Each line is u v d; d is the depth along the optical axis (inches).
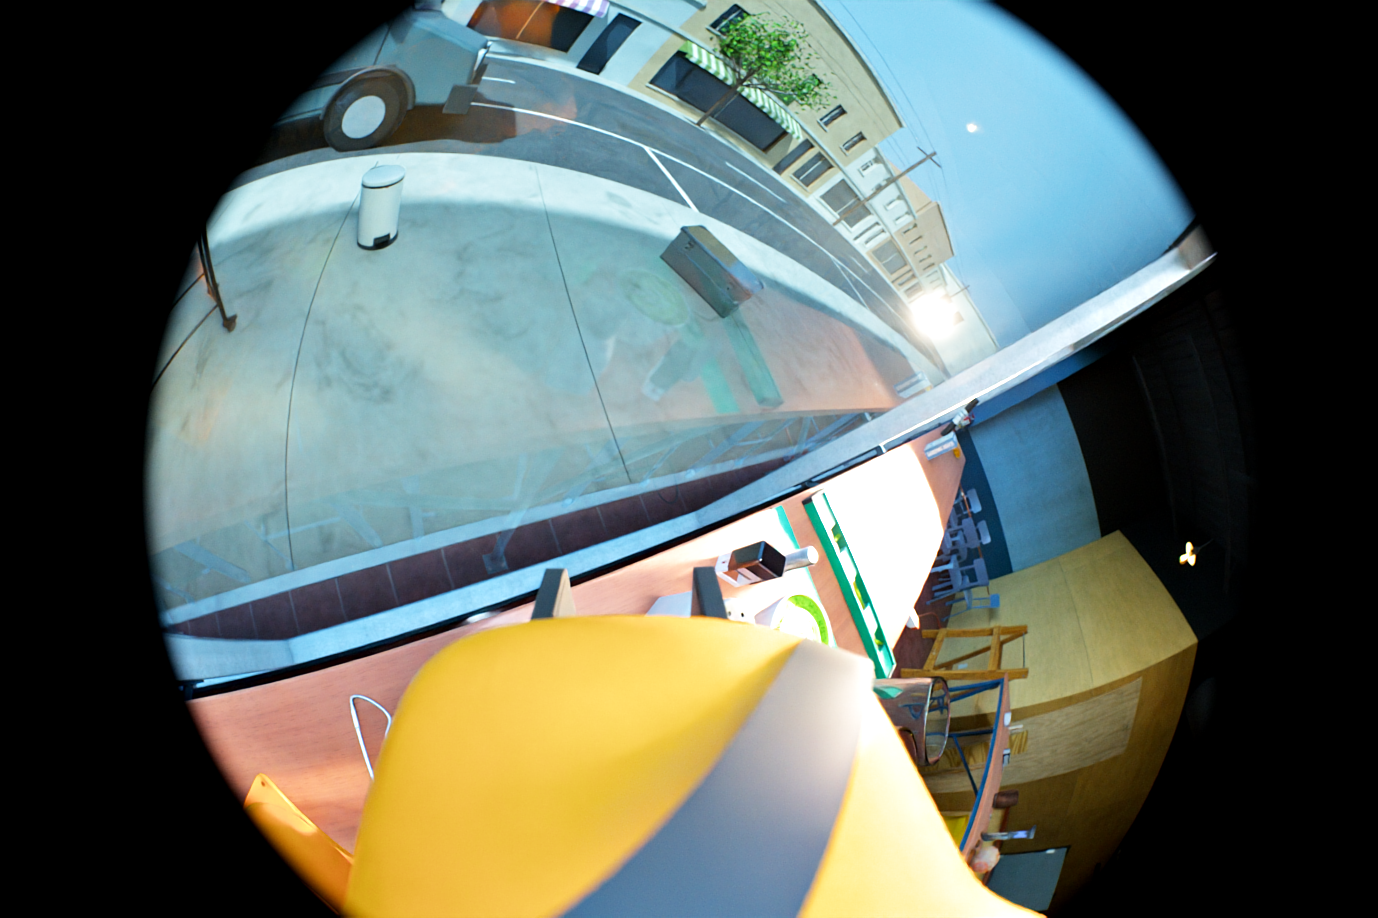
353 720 4.04
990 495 159.84
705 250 91.71
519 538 42.16
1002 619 121.39
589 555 45.42
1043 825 42.68
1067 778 43.44
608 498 52.88
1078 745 43.79
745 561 12.47
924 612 132.45
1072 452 116.53
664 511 58.82
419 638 32.36
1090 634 65.78
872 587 21.59
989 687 67.35
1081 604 83.24
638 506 55.97
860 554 21.88
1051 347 19.77
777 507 17.78
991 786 37.43
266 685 2.45
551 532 45.40
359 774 3.47
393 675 5.65
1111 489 98.19
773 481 47.57
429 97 31.68
